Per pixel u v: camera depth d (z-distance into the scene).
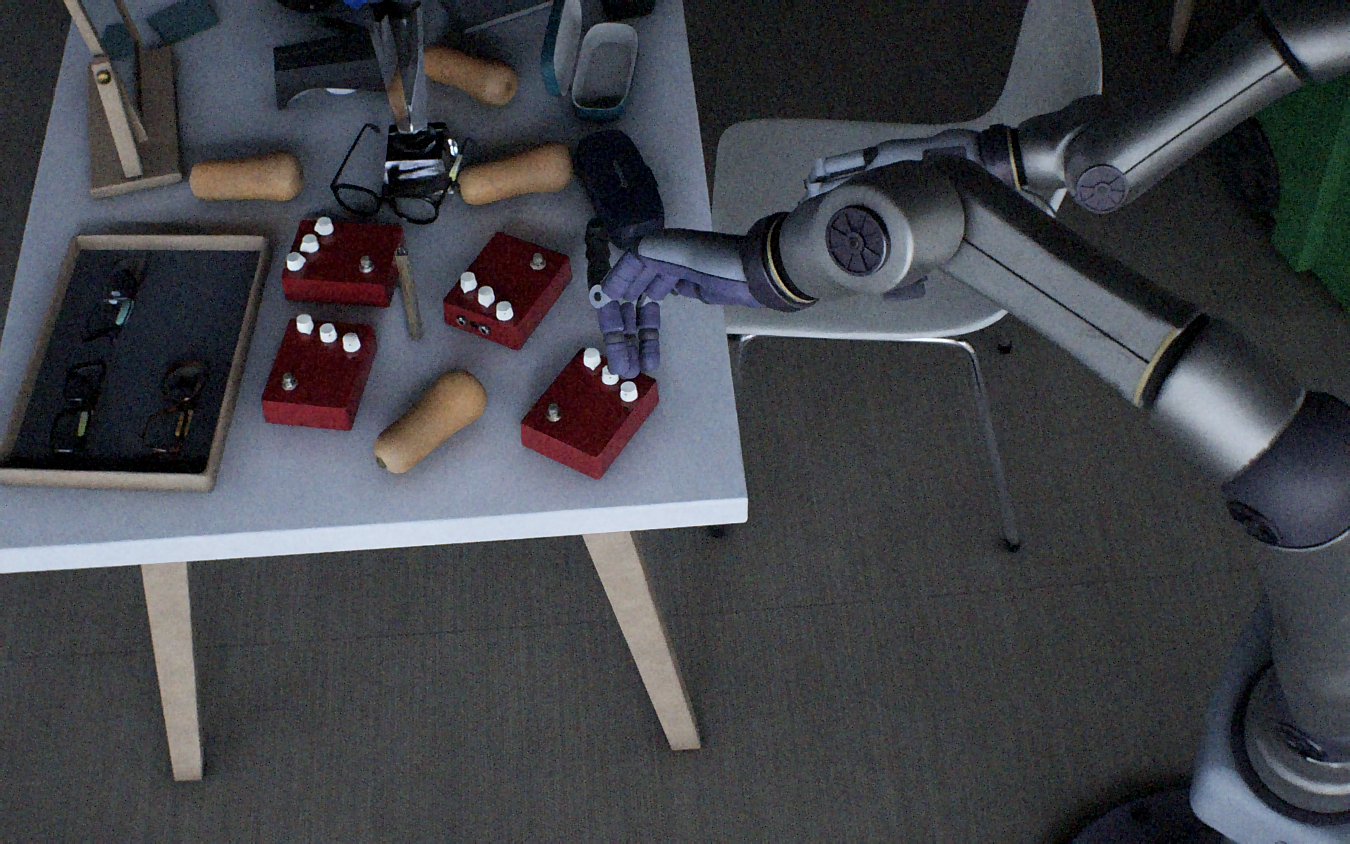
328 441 1.957
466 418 1.926
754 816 2.474
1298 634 1.257
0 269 3.229
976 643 2.625
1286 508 1.104
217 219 2.183
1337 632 1.235
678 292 1.375
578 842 2.465
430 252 2.126
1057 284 1.165
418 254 2.125
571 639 2.672
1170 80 1.550
